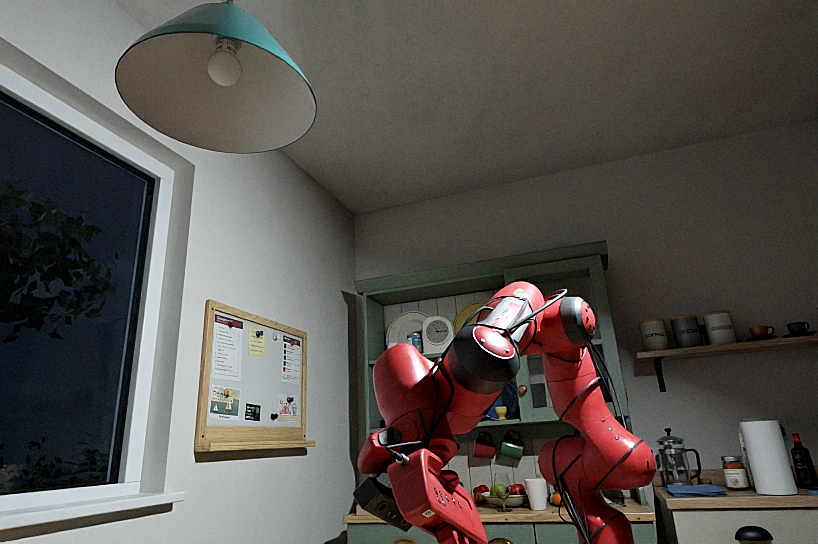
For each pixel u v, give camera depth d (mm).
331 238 2647
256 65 1014
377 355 2534
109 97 1443
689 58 1878
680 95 2083
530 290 1008
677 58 1874
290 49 1732
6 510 1113
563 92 2025
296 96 980
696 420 2116
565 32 1725
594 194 2538
